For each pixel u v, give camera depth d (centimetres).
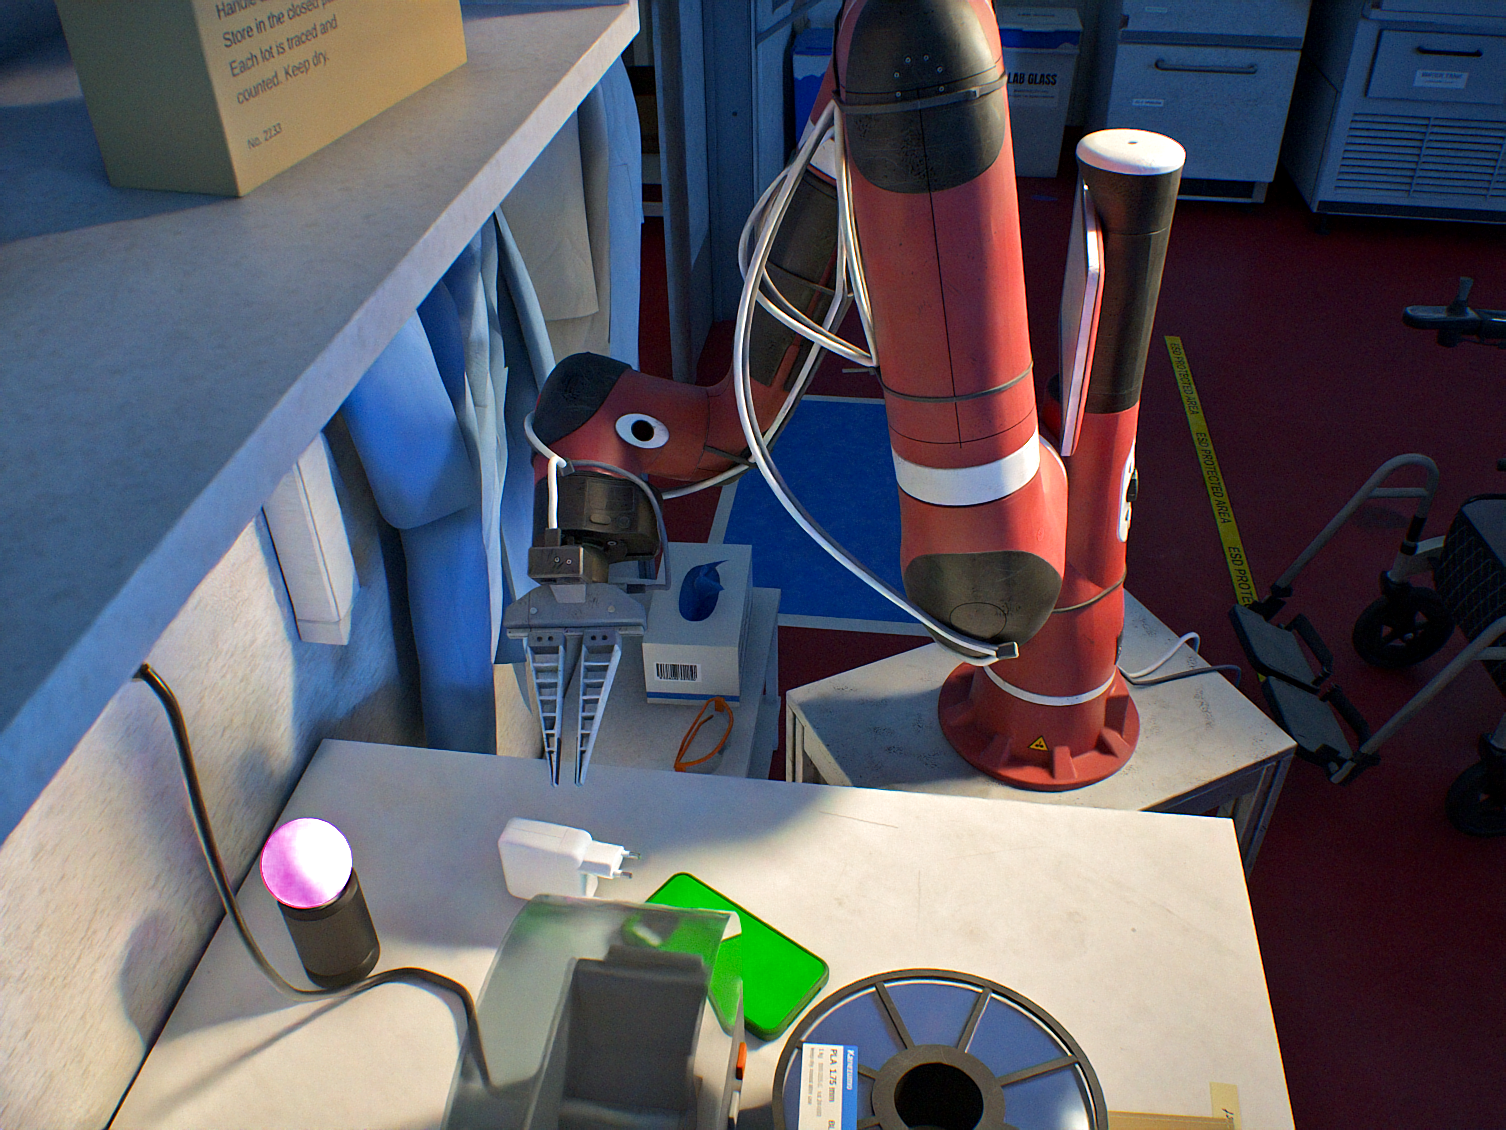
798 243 97.1
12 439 31.4
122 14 41.6
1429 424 321.8
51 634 25.2
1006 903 94.6
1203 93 408.1
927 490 89.1
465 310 110.9
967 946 91.6
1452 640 253.3
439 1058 84.9
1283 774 130.2
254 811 99.5
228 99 43.1
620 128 151.7
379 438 104.6
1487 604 205.8
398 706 128.1
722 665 183.7
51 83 58.1
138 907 84.0
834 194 94.0
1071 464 108.3
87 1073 79.0
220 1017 87.5
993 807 102.3
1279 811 217.9
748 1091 82.7
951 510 89.0
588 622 99.5
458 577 117.8
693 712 187.8
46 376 34.1
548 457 102.1
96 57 42.9
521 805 103.3
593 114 135.1
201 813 64.6
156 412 32.4
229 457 30.5
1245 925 92.4
